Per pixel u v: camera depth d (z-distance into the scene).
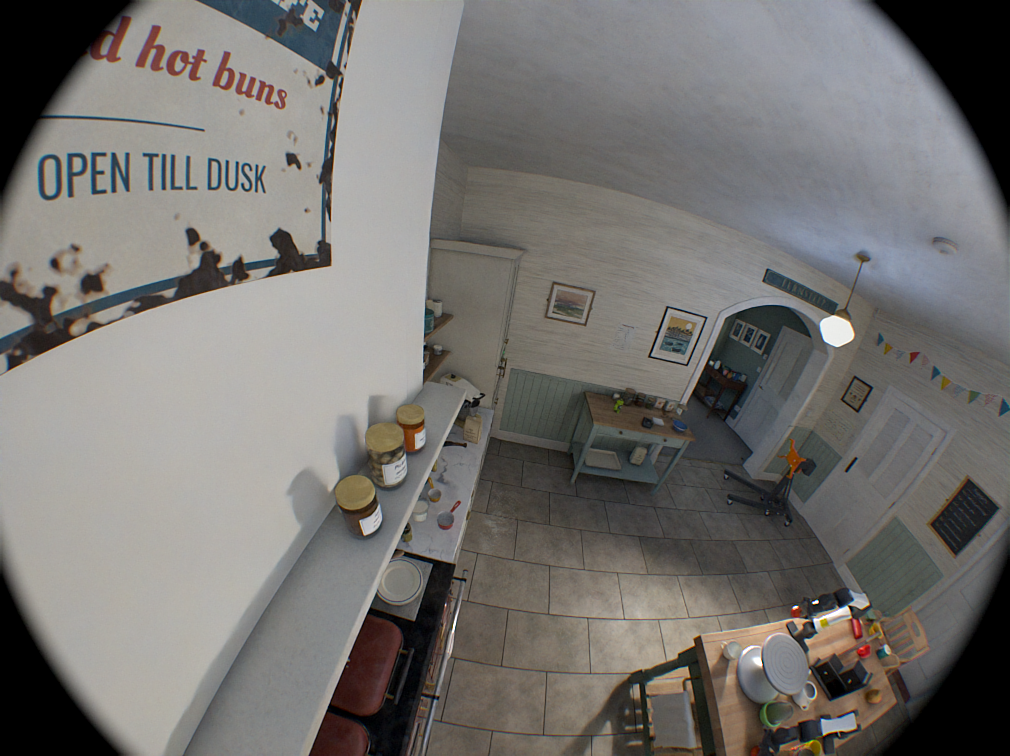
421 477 0.569
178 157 0.108
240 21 0.080
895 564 1.122
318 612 0.297
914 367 1.385
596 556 2.158
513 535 2.268
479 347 2.114
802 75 0.266
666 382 2.807
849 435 2.176
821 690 0.479
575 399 3.036
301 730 0.156
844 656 0.571
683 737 0.590
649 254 2.259
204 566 0.188
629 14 0.328
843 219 0.798
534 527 2.368
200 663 0.145
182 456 0.175
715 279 2.249
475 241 2.412
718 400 4.871
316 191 0.273
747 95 0.447
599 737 0.945
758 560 2.080
